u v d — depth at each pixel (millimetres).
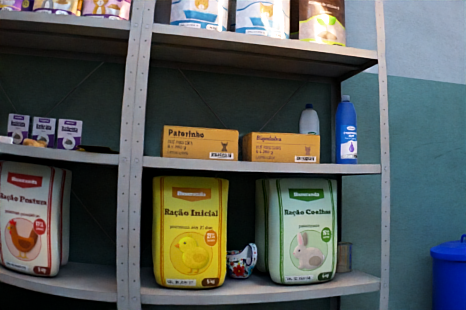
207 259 1247
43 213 1120
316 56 1620
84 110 1581
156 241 1238
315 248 1365
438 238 1994
